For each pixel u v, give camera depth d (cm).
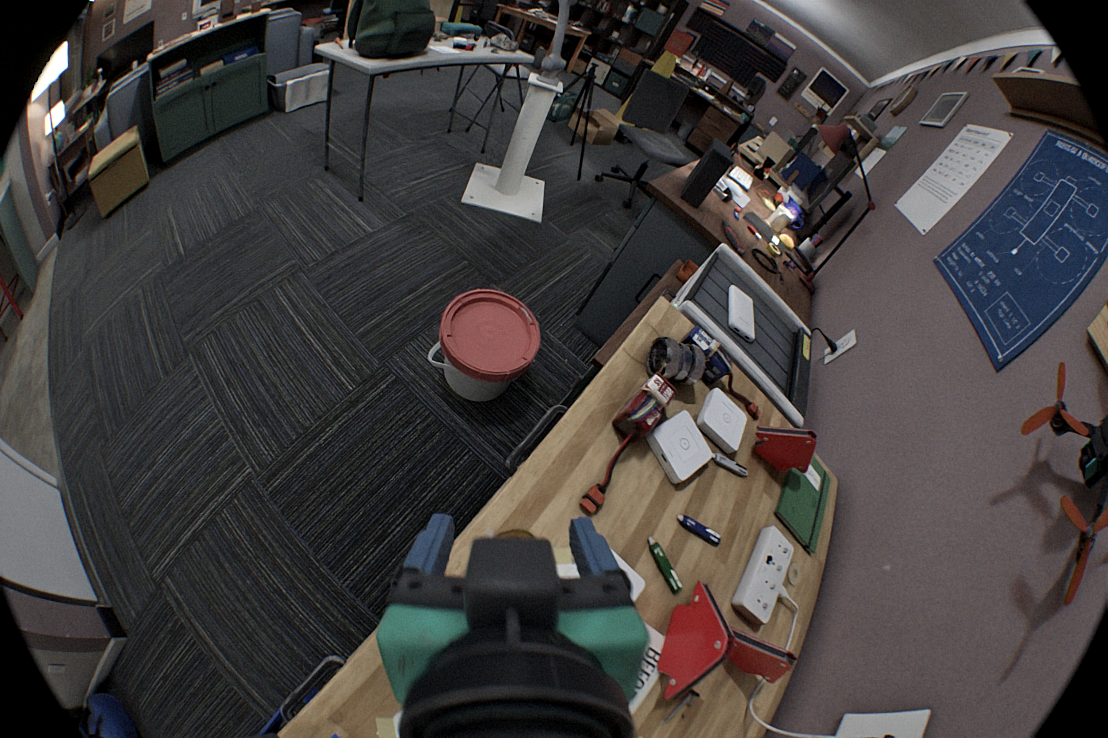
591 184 231.3
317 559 81.2
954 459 27.3
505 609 7.9
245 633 58.5
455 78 268.7
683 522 33.9
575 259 182.4
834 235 125.9
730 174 141.0
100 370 58.9
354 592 81.2
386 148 177.8
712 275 75.1
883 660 19.4
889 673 17.2
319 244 130.5
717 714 24.2
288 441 93.2
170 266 92.9
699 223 98.2
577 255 184.7
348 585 81.5
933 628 16.0
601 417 37.2
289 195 136.1
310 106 178.9
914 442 37.2
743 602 29.9
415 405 116.6
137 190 91.3
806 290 112.2
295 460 91.7
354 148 168.9
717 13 270.3
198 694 35.5
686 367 39.7
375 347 120.4
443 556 14.5
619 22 337.9
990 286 28.9
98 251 67.4
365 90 210.5
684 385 44.0
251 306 105.9
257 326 104.1
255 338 101.9
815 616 34.4
